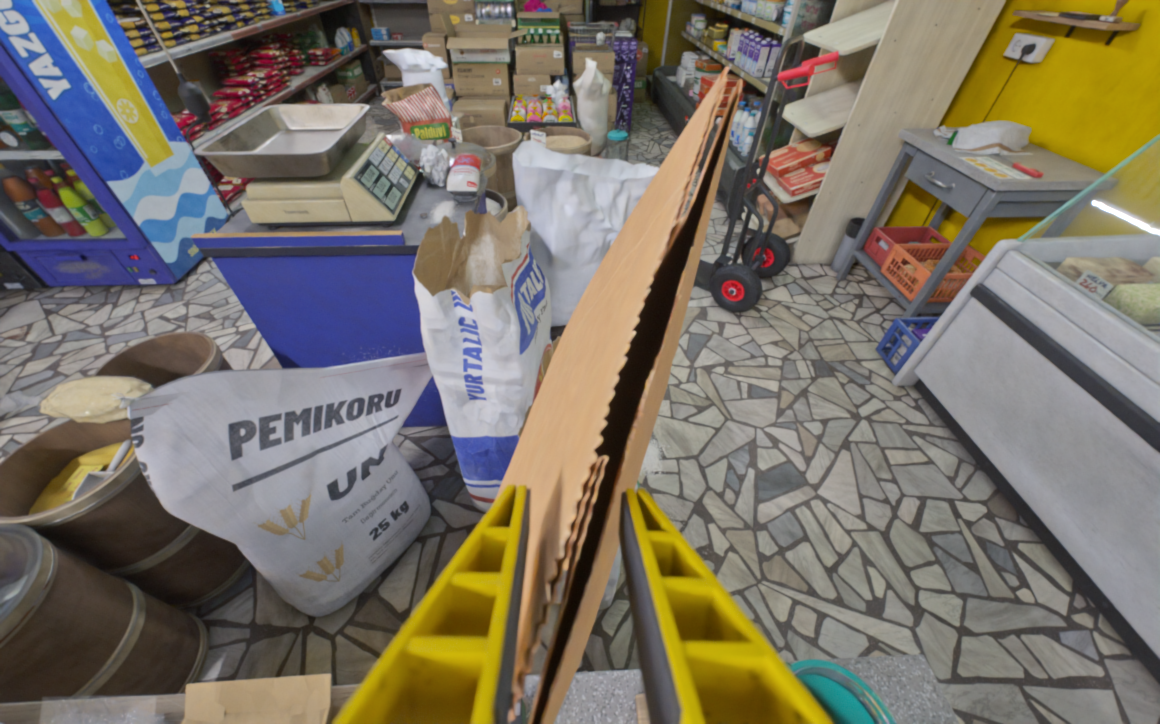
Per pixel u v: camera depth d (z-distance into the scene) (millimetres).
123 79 2101
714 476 1572
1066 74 1720
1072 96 1702
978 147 1760
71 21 1878
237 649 1177
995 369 1484
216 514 848
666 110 4644
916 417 1777
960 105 2168
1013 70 1856
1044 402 1337
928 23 1821
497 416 1058
